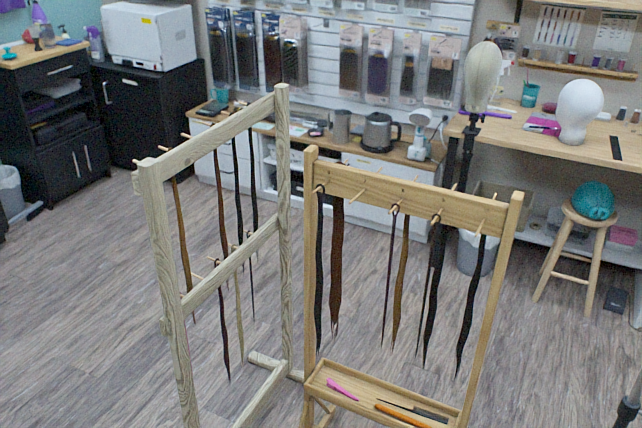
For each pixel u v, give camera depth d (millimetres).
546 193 2973
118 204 3427
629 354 2415
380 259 2979
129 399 2170
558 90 2700
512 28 2633
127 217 3301
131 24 3191
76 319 2550
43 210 3344
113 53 3362
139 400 2167
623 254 2746
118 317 2565
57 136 3282
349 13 2971
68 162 3351
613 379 2294
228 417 2105
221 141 1459
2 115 3113
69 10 3529
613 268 2943
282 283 2017
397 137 2926
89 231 3168
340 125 2976
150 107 3358
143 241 3091
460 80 2881
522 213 2829
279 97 1637
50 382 2237
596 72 2532
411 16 2830
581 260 2999
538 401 2191
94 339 2443
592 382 2278
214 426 2070
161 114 3345
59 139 3280
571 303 2696
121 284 2768
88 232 3159
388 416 1598
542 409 2159
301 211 3389
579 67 2554
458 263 2892
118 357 2355
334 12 3006
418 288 2776
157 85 3248
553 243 2739
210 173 3553
